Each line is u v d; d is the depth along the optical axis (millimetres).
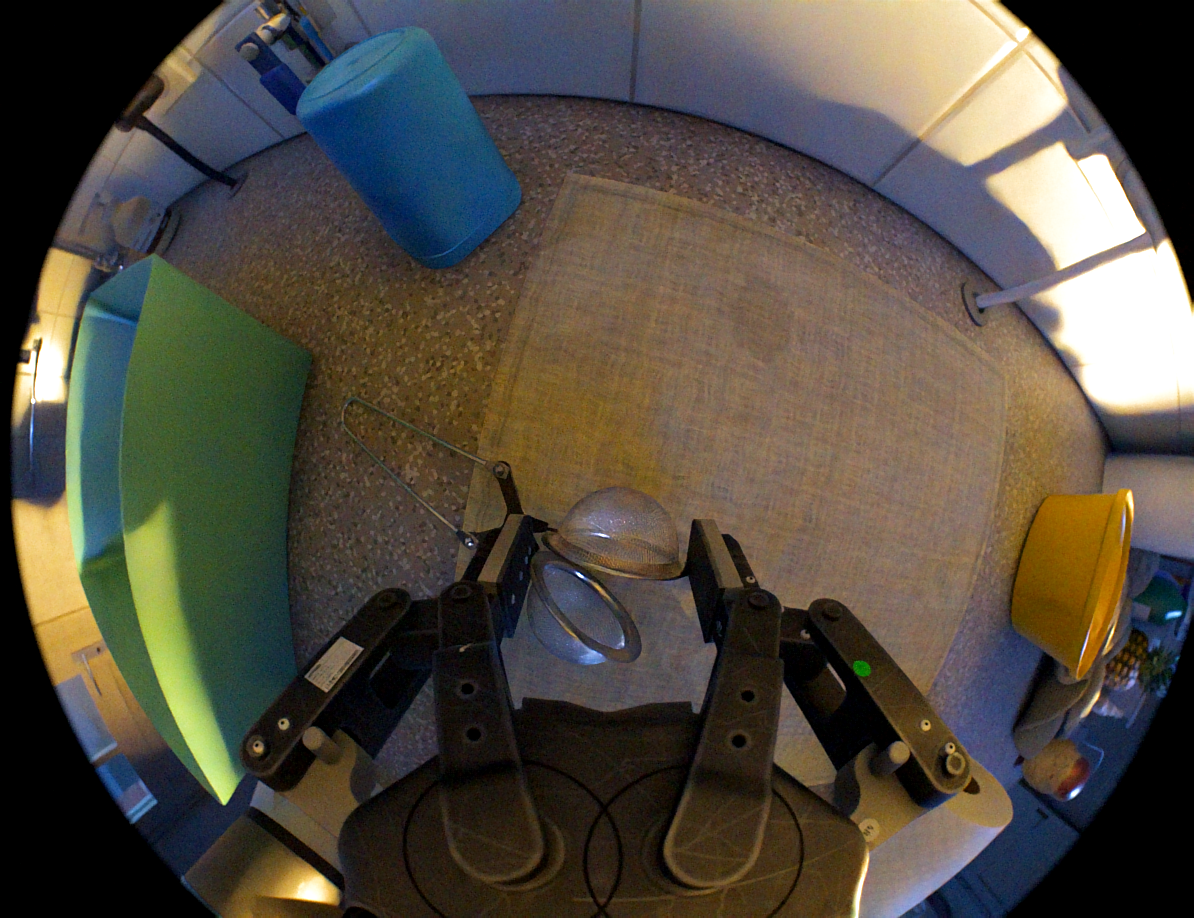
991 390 144
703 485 146
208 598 81
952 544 148
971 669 154
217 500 89
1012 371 145
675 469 146
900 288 143
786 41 69
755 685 51
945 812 67
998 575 151
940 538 148
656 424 145
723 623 83
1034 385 145
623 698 150
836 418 145
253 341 95
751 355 144
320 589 148
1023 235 86
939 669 152
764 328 143
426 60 51
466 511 146
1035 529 142
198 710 56
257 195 137
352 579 148
